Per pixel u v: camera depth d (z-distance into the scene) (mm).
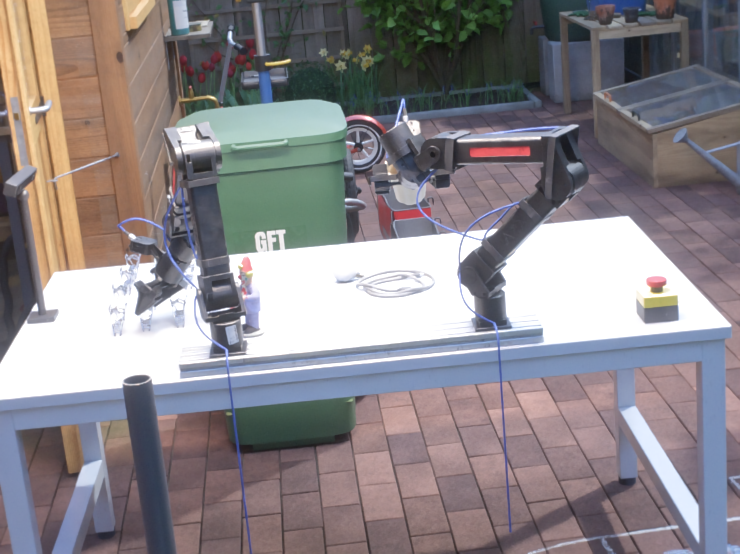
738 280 5065
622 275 2942
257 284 3114
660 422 3909
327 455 3892
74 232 4265
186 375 2575
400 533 3405
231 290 2575
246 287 2752
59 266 4154
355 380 2593
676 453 3704
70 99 4157
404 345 2580
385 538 3387
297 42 9208
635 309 2725
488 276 2558
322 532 3451
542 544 3292
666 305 2630
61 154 4192
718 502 2708
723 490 2701
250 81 4884
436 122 8531
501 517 3439
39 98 4112
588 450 3770
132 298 3095
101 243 4294
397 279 3047
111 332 2875
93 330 2899
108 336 2852
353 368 2575
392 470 3762
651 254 3070
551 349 2584
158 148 5110
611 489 3534
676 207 6116
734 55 7869
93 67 4135
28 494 2646
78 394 2562
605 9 7486
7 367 2722
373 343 2579
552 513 3438
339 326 2784
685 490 3013
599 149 7387
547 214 2466
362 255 3266
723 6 9337
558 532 3341
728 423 3862
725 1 9311
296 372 2572
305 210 3712
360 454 3877
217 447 4015
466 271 2568
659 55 9432
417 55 9298
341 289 3022
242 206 3693
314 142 3637
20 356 2779
